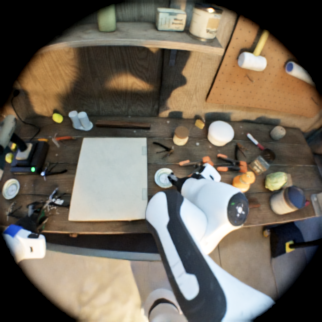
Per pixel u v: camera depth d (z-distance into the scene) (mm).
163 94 759
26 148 622
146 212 314
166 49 561
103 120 841
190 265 180
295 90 692
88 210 562
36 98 703
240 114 899
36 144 685
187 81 697
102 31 398
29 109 759
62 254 644
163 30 430
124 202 590
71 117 724
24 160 619
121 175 639
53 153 719
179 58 596
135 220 625
